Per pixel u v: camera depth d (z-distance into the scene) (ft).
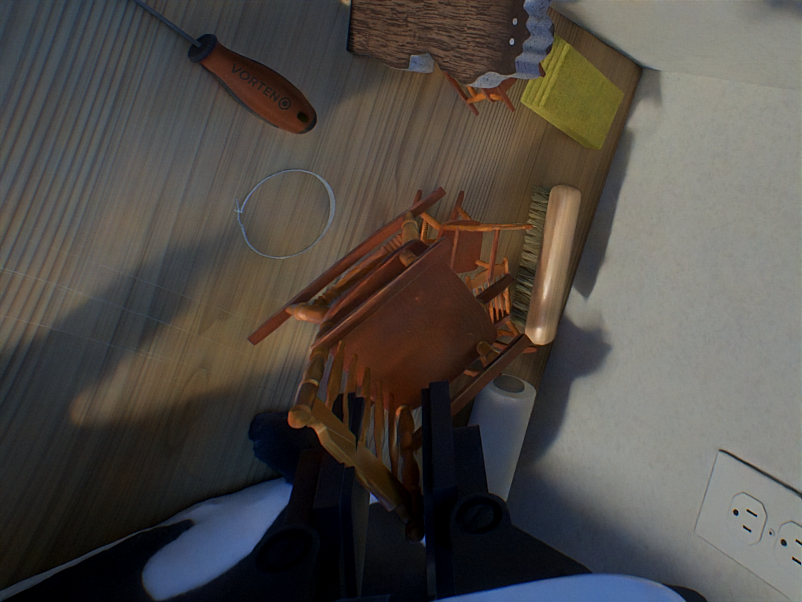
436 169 1.660
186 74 1.185
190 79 1.192
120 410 1.246
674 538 1.870
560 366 2.204
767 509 1.726
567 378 2.178
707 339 1.922
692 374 1.929
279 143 1.340
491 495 0.461
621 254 2.148
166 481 1.345
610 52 2.083
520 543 0.446
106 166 1.130
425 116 1.594
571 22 1.910
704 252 1.980
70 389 1.180
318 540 0.427
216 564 1.243
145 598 1.164
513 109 1.553
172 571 1.201
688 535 1.849
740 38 1.581
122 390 1.239
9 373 1.117
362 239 1.544
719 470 1.815
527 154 1.903
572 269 2.213
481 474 0.504
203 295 1.302
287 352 1.471
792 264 1.823
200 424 1.365
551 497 2.127
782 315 1.812
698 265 1.983
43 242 1.097
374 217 1.554
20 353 1.118
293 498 0.483
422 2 1.232
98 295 1.170
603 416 2.073
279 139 1.338
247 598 0.393
